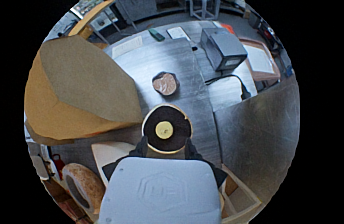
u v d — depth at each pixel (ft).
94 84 0.406
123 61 0.974
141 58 0.937
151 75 0.896
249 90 1.340
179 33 1.632
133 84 0.863
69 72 0.263
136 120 0.730
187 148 0.501
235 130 0.460
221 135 0.686
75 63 0.293
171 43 0.899
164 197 0.208
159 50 0.912
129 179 0.256
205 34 1.204
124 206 0.170
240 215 0.728
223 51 1.041
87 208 0.541
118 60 0.989
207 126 0.769
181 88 0.836
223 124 0.620
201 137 0.769
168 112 0.749
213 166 0.374
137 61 0.941
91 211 0.522
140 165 0.313
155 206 0.179
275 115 0.170
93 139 0.948
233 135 0.490
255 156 0.281
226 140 0.600
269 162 0.183
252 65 1.528
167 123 0.694
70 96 0.249
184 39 0.880
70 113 0.285
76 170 0.652
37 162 0.393
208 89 1.478
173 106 0.731
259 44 1.491
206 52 1.477
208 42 1.247
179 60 0.865
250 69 1.548
